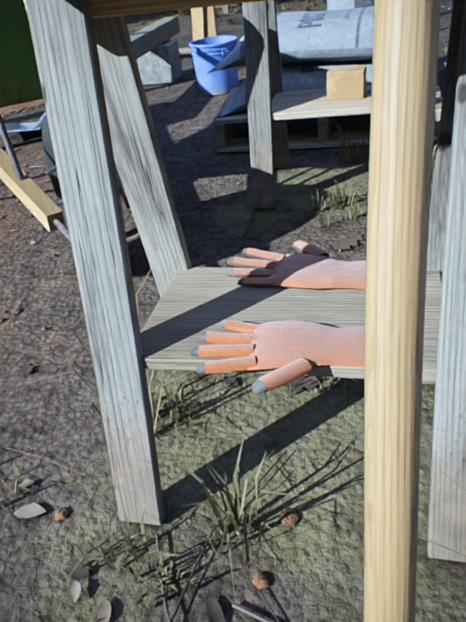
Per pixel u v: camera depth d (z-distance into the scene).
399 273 0.309
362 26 1.975
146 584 0.770
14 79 1.521
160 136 2.502
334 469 0.891
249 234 1.610
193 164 2.156
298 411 1.003
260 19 1.542
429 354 0.686
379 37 0.292
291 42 2.038
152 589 0.764
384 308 0.317
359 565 0.759
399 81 0.289
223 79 2.957
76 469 0.952
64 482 0.932
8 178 1.434
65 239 1.717
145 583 0.771
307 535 0.803
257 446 0.946
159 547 0.802
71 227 0.686
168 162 2.207
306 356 0.684
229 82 2.979
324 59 2.060
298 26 2.050
